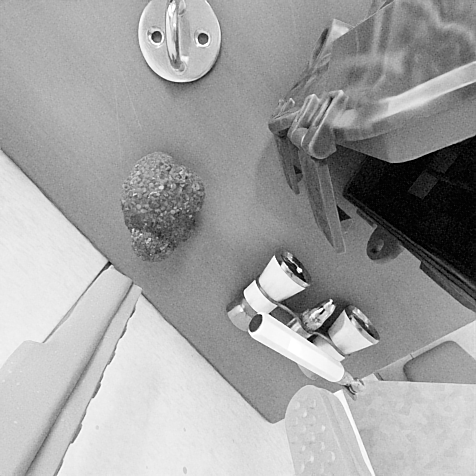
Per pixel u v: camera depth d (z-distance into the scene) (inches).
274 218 8.08
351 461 3.07
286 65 6.84
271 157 7.54
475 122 2.53
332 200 3.33
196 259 8.50
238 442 8.88
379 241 5.49
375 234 5.63
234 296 8.90
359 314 8.95
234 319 8.21
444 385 18.30
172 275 8.68
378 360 9.70
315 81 4.79
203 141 7.42
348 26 5.48
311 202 4.19
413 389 19.20
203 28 6.49
